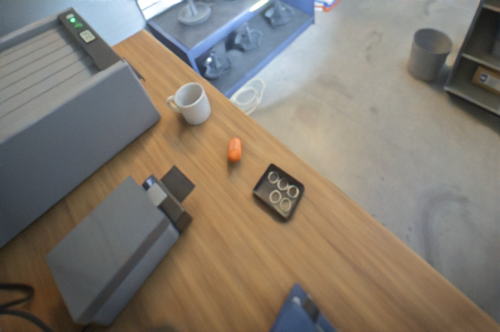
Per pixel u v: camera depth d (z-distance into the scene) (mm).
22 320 505
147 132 775
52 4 1287
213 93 868
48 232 608
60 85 655
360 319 477
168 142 748
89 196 656
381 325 471
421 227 1264
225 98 850
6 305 425
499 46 1462
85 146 648
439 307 483
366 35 2299
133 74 683
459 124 1635
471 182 1394
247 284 519
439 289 499
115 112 678
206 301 506
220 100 845
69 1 1335
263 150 714
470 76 1764
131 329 488
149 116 762
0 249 592
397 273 517
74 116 605
